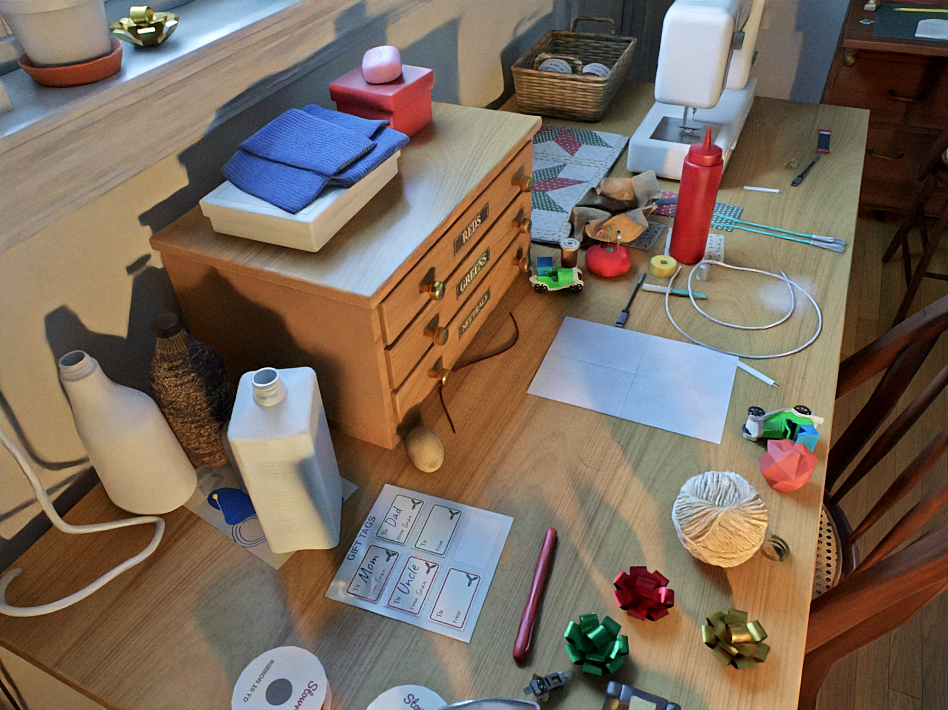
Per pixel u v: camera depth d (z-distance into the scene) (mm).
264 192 751
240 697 597
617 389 894
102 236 777
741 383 894
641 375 911
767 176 1301
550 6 1818
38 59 669
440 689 620
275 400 630
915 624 1430
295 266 718
